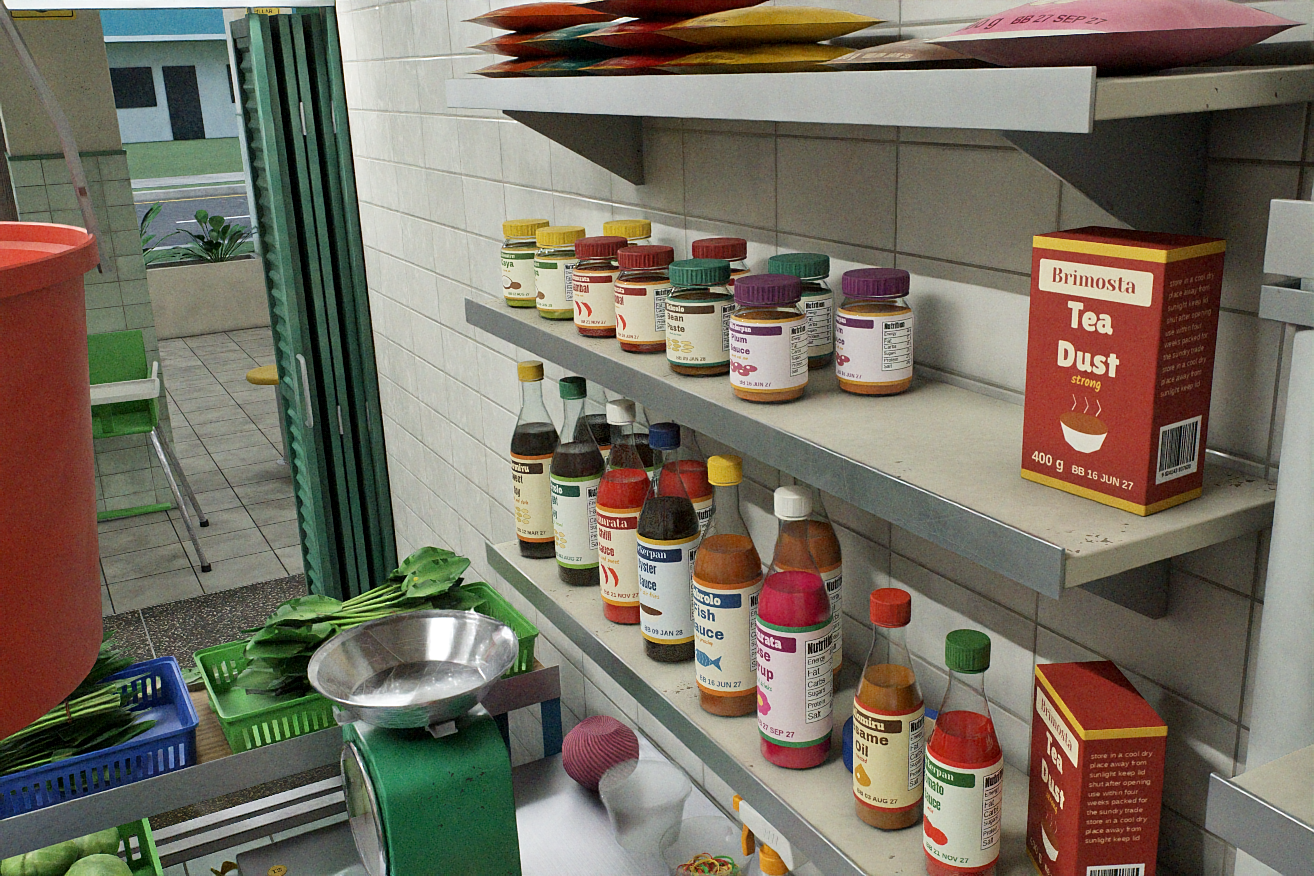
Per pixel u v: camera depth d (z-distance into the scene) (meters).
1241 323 0.843
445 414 2.506
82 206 0.386
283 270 2.781
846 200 1.206
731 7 1.179
